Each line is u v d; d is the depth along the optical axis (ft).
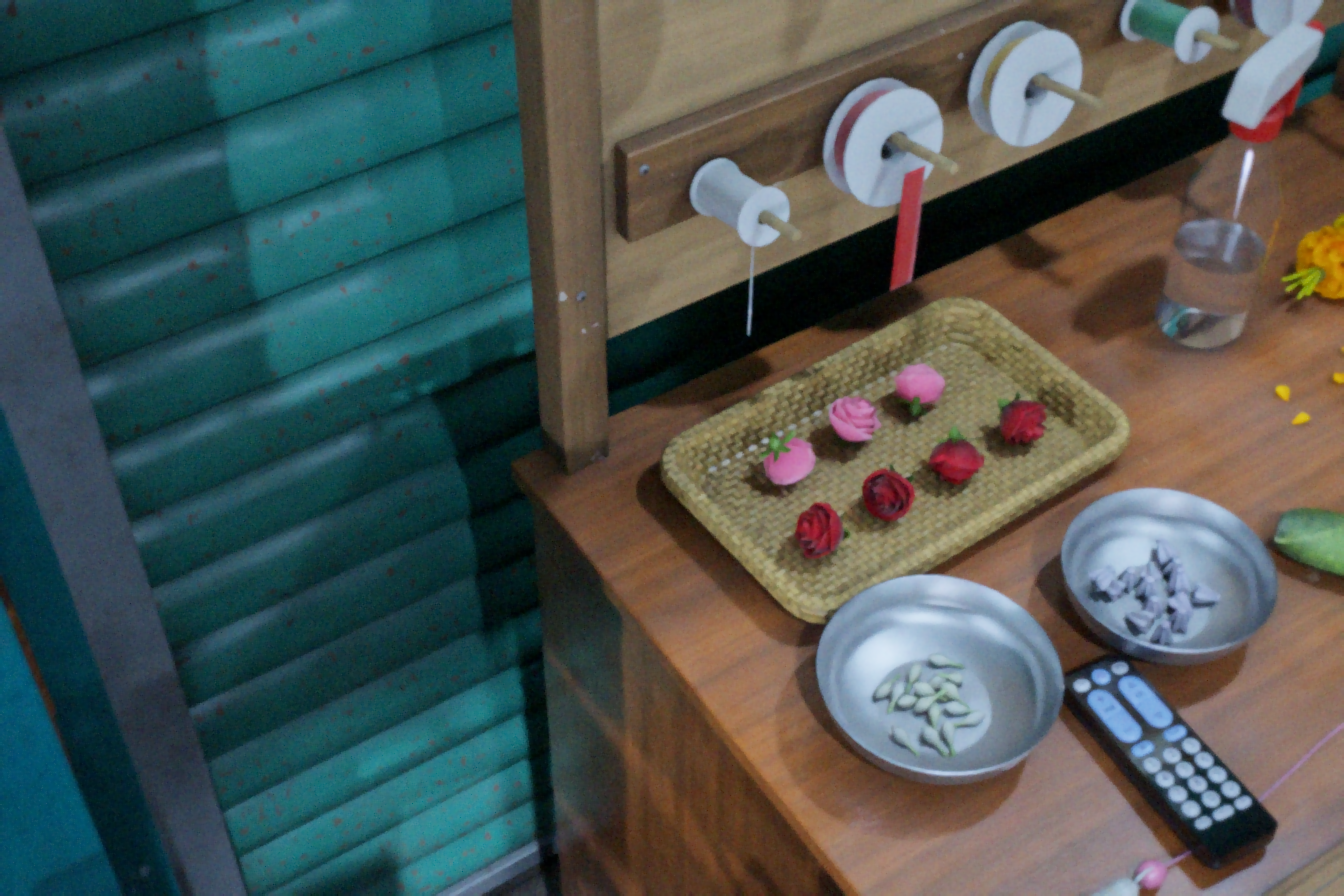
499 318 4.556
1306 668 3.808
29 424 3.808
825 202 4.161
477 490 4.909
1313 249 4.581
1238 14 4.409
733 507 4.113
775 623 3.889
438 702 5.433
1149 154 5.796
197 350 4.085
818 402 4.320
